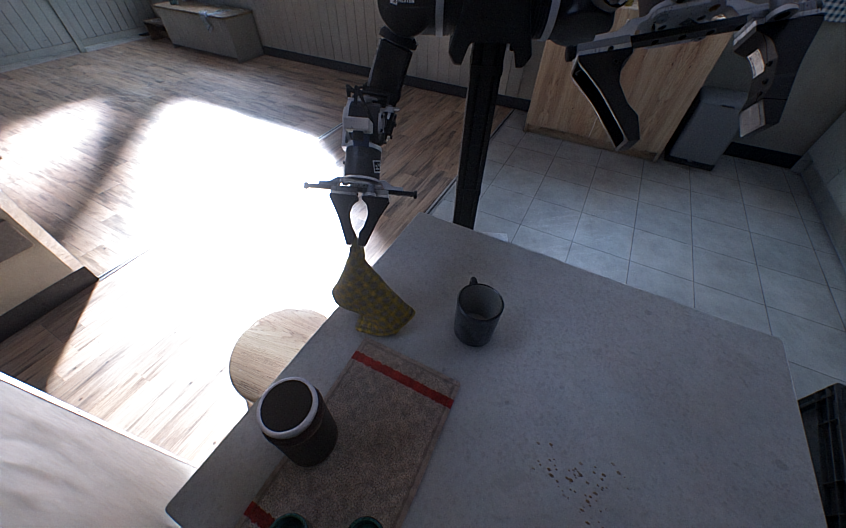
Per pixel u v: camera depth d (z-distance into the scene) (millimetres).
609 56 274
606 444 496
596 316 652
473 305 628
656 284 1660
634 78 2179
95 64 3805
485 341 591
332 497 445
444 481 462
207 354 1379
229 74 3627
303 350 596
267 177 2273
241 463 475
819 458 822
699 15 263
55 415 526
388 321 587
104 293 1588
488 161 2444
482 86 665
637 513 440
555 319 646
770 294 1624
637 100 2247
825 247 1855
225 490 453
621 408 532
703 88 2268
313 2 3366
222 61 3921
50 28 3803
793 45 247
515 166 2401
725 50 2197
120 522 352
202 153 2481
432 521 432
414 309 659
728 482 465
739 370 578
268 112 2979
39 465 345
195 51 4173
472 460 480
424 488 457
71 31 3941
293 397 394
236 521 430
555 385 557
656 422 518
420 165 2397
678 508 444
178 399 1253
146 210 2017
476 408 530
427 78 3300
